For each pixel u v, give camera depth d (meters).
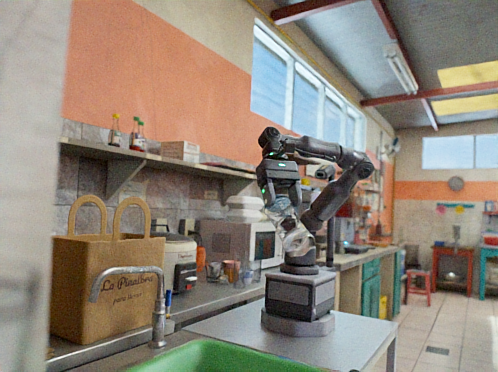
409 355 3.352
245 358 0.341
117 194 1.754
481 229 6.422
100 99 1.666
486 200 6.283
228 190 2.437
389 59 3.392
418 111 6.071
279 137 0.951
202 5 2.254
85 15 1.587
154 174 1.949
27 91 0.238
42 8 0.244
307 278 1.135
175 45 2.064
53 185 0.255
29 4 0.237
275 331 1.156
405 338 3.828
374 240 6.062
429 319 4.586
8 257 0.230
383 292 4.430
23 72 0.235
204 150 2.296
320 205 1.156
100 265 0.933
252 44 2.751
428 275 5.311
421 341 3.748
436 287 6.656
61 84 0.258
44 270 0.250
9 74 0.228
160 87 1.974
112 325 0.970
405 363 3.161
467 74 4.505
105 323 0.950
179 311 1.232
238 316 1.309
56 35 0.253
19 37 0.232
